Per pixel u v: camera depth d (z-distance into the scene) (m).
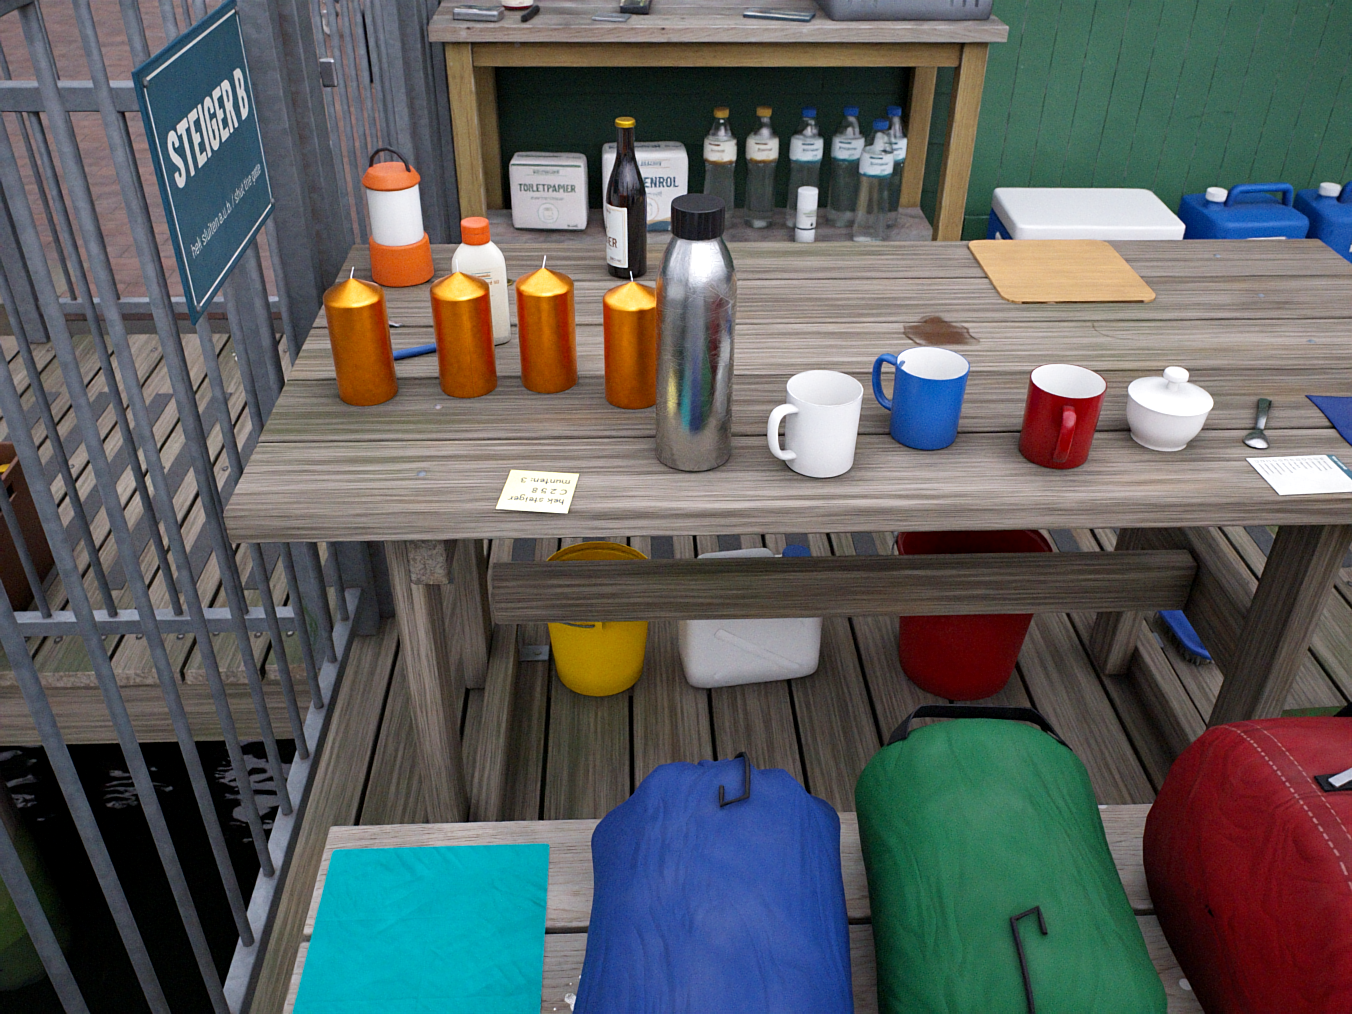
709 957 0.930
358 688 2.092
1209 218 3.124
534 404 1.421
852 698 2.083
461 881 1.204
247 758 3.363
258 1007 1.578
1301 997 0.937
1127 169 3.415
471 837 1.252
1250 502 1.272
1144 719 2.049
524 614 1.764
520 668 2.140
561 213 3.210
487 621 2.054
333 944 1.141
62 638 2.193
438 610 1.530
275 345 1.810
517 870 1.216
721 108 3.128
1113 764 1.959
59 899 2.808
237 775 1.501
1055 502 1.262
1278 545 1.557
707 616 1.782
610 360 1.389
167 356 1.290
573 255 1.811
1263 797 0.979
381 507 1.236
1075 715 2.054
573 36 2.682
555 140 3.352
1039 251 1.833
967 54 2.771
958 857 1.027
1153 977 0.949
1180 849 1.100
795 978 0.930
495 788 1.809
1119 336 1.595
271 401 1.824
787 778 1.108
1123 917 0.999
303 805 1.738
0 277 1.712
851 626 2.271
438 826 1.264
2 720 2.245
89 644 1.091
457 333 1.383
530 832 1.259
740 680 2.095
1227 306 1.680
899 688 2.107
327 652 1.962
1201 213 3.157
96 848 1.089
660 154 3.127
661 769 1.113
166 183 1.258
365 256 1.798
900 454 1.335
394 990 1.101
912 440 1.339
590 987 0.962
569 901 1.186
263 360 1.785
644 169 3.140
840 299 1.685
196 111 1.350
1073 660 2.174
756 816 1.052
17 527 1.960
